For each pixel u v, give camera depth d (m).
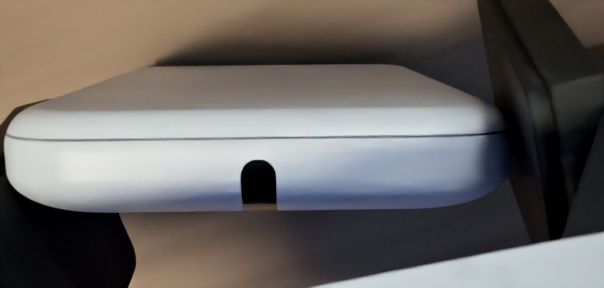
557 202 0.087
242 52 0.189
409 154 0.094
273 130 0.094
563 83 0.079
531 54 0.087
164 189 0.095
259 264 0.201
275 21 0.188
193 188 0.095
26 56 0.189
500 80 0.105
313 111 0.096
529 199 0.101
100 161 0.094
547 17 0.094
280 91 0.119
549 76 0.081
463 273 0.050
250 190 0.095
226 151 0.094
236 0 0.187
